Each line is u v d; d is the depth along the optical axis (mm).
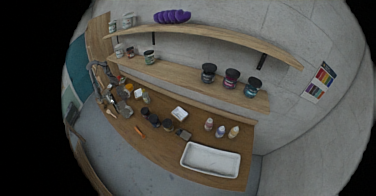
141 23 440
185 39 492
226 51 490
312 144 568
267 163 1156
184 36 480
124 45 605
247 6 306
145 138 538
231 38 281
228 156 590
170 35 489
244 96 497
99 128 845
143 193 532
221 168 518
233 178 475
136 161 883
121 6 289
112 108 577
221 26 406
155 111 725
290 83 492
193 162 517
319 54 309
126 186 456
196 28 282
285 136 864
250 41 271
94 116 907
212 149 576
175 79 491
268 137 942
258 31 375
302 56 367
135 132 537
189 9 366
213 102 780
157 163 443
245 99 482
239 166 545
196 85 488
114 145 853
